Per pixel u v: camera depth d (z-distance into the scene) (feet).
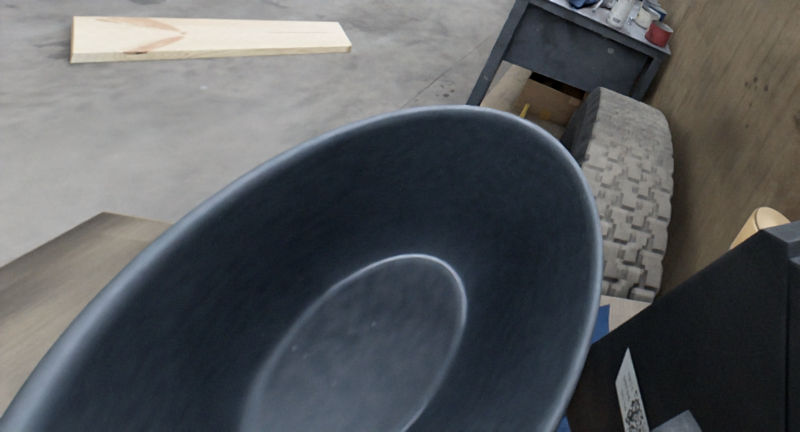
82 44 3.118
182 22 3.817
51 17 3.293
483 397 0.286
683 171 2.464
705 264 1.780
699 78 2.987
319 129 3.647
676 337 0.186
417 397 0.305
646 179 2.050
